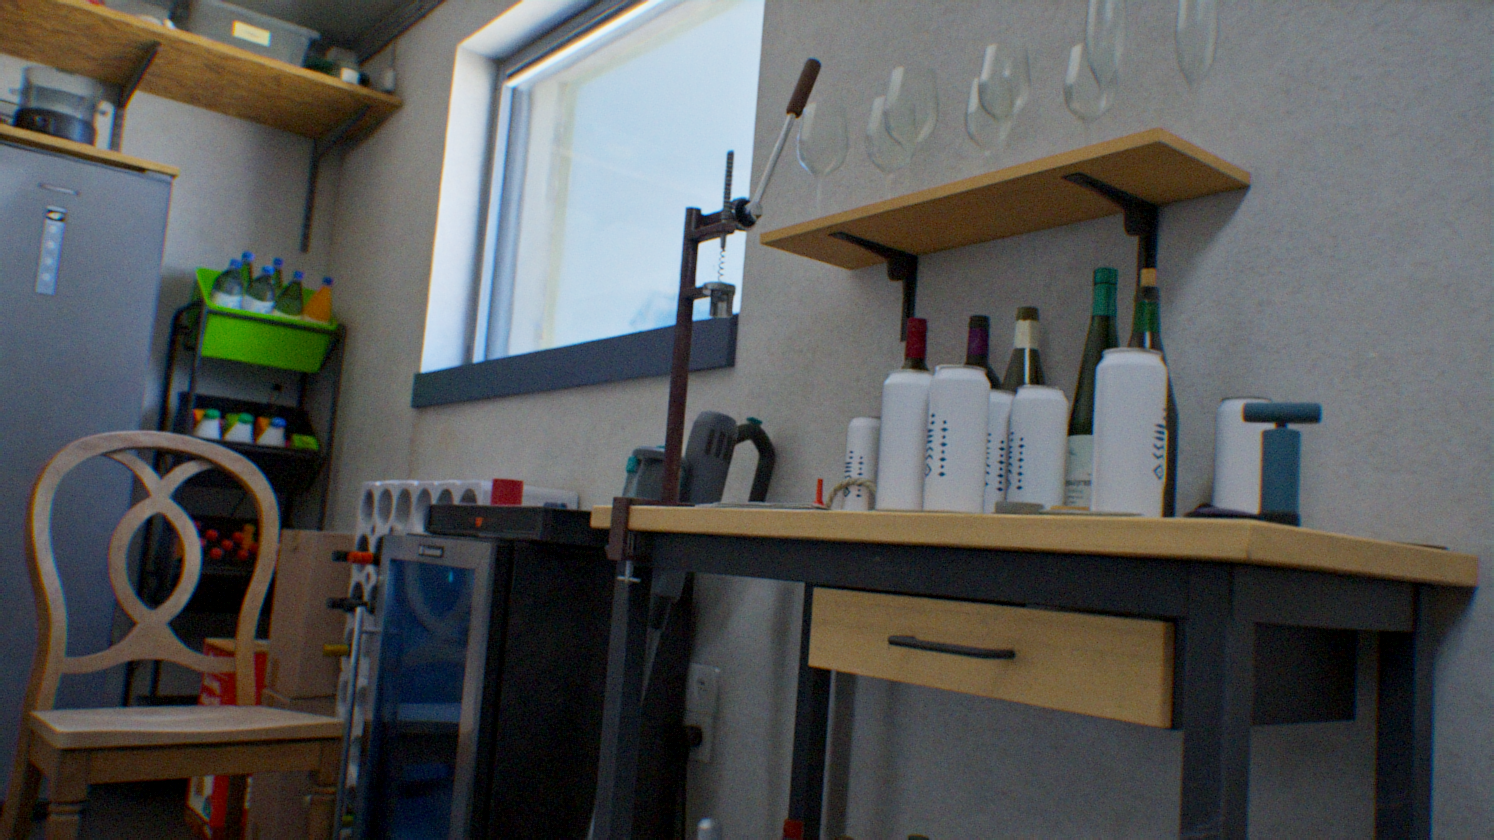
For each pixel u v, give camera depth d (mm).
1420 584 1170
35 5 3252
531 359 2849
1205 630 960
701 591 2224
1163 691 996
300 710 2936
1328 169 1373
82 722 2076
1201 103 1517
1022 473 1358
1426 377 1258
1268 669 1106
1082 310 1622
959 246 1812
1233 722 942
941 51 1906
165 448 2530
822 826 1888
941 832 1696
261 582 2578
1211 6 1524
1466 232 1244
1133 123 1596
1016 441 1371
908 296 1884
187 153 3961
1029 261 1707
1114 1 1647
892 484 1317
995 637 1138
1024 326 1536
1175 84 1551
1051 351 1655
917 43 1953
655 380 2443
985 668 1143
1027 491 1351
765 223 2217
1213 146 1495
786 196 2177
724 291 1625
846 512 1271
